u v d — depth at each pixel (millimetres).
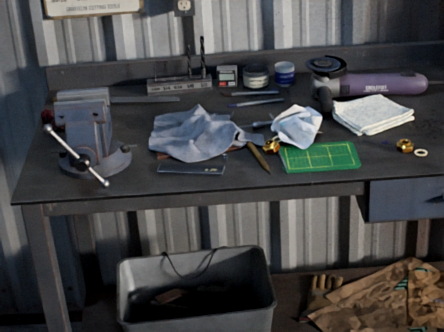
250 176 1914
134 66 2379
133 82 2403
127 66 2378
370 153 1979
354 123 2085
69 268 2811
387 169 1909
